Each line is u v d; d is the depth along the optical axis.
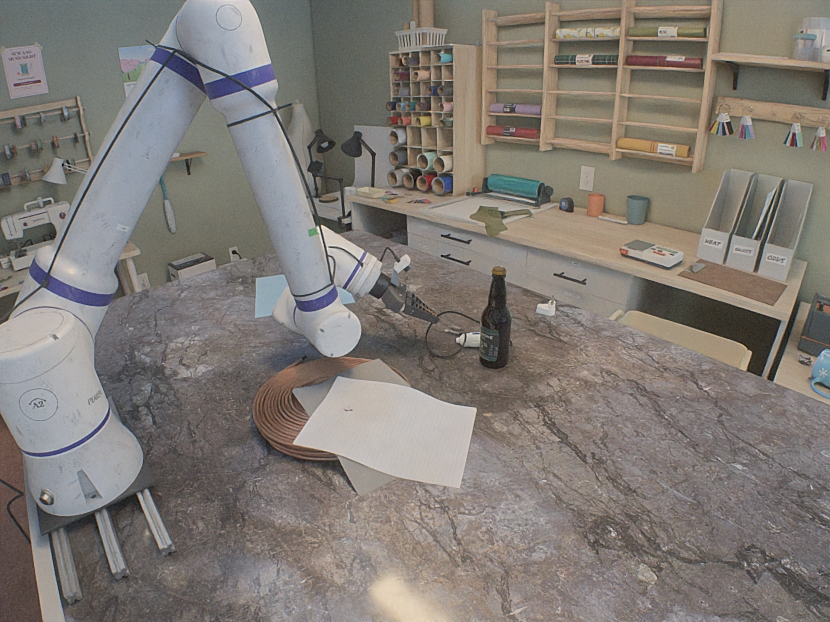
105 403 0.690
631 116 1.896
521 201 2.275
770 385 0.906
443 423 0.866
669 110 1.767
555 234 1.860
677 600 0.520
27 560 1.469
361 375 0.965
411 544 0.635
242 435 0.853
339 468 0.775
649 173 1.928
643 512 0.655
